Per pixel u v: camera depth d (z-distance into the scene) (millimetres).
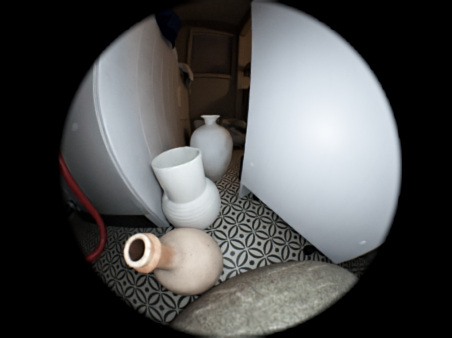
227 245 224
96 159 59
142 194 149
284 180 189
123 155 102
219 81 1083
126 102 88
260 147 227
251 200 395
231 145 394
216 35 542
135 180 133
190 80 708
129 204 134
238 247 219
